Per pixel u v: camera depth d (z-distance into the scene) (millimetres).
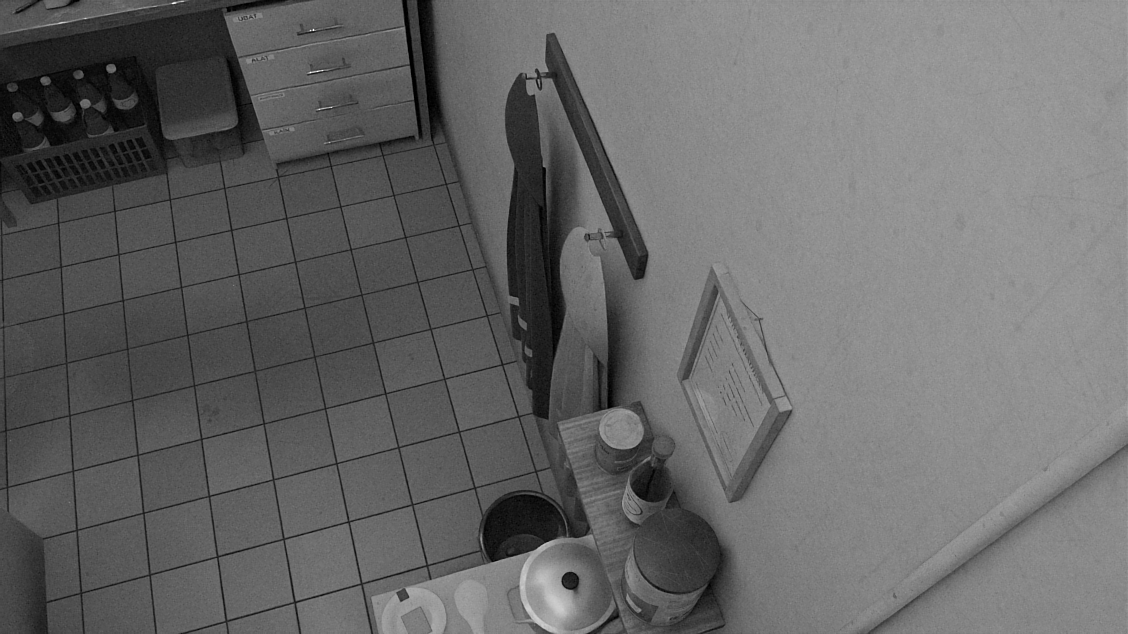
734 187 1105
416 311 3343
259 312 3318
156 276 3377
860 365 913
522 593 2005
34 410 3104
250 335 3272
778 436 1155
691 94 1165
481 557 2916
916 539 886
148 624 2779
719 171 1137
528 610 1988
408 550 2919
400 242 3486
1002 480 734
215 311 3314
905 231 784
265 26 3045
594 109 1596
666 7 1176
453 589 2126
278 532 2932
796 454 1114
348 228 3509
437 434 3114
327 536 2931
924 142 730
